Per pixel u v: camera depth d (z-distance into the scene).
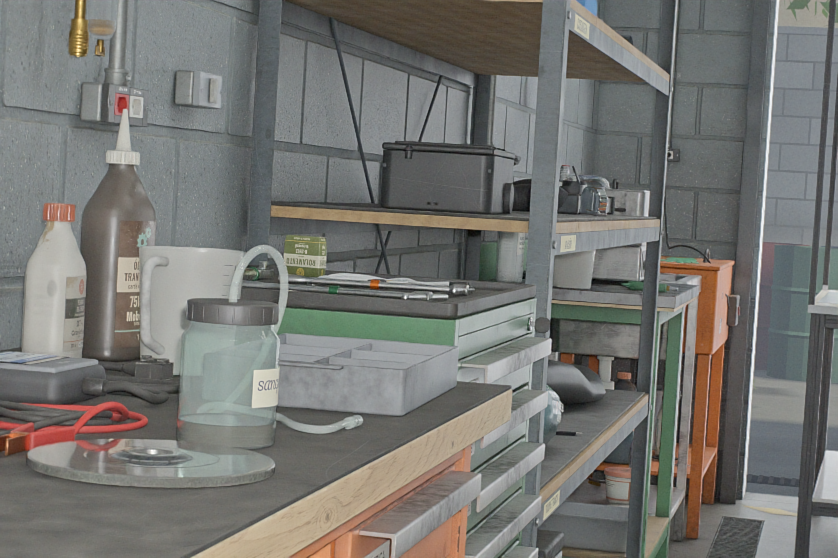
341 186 3.562
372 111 3.752
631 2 7.055
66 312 1.980
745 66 6.966
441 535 1.970
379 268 3.833
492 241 5.162
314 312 2.249
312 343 2.047
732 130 6.985
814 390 5.674
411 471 1.595
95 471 1.263
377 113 3.793
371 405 1.732
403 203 2.958
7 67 2.121
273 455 1.439
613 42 3.456
